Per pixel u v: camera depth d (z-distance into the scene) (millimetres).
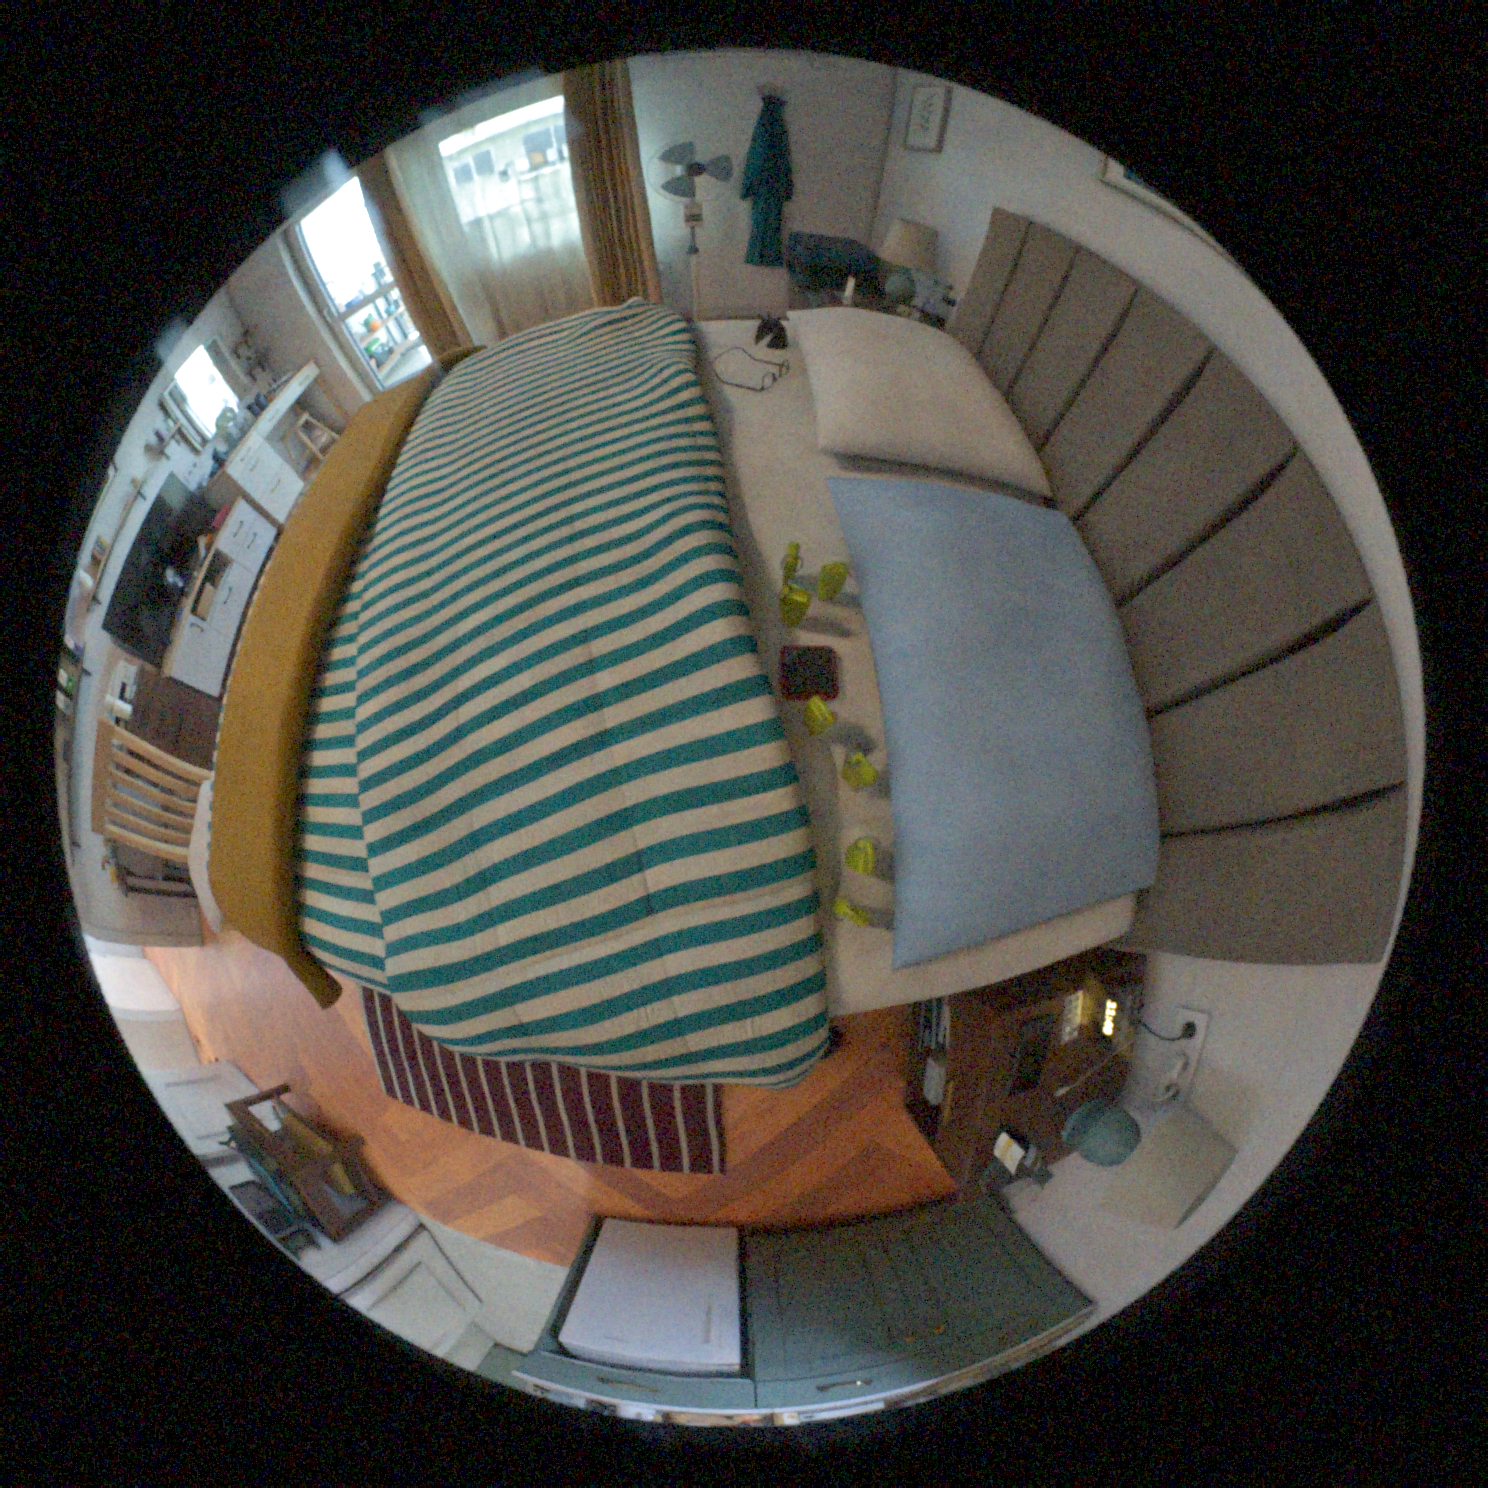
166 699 633
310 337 790
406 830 436
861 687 563
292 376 904
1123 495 474
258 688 514
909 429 580
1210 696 368
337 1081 782
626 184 658
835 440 597
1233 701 322
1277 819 245
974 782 410
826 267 996
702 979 417
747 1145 859
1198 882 369
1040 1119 417
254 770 472
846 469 663
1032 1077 437
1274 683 239
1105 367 377
